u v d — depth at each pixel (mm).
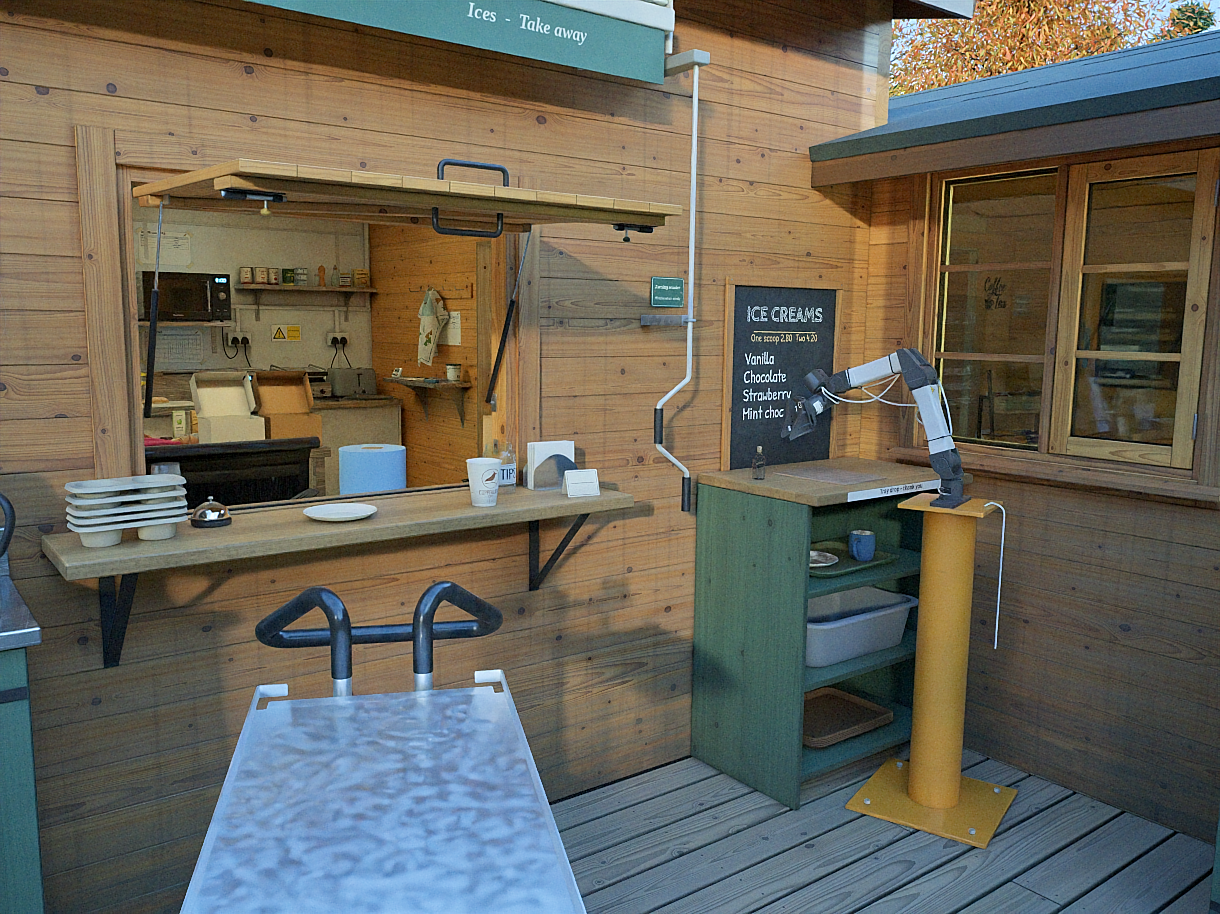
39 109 1973
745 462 3283
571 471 2590
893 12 3479
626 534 3022
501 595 2773
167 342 6194
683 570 3183
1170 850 2733
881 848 2740
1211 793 2762
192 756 2304
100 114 2038
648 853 2685
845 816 2900
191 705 2289
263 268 6344
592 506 2539
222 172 1594
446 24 2293
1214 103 2343
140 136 2070
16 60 1940
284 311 6614
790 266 3319
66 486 1946
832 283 3425
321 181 1636
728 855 2680
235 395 4092
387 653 2578
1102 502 2946
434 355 6115
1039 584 3125
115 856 2228
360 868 944
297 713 1313
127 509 1958
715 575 3130
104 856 2212
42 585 2074
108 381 2087
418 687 1416
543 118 2675
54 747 2124
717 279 3126
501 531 2747
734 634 3080
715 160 3063
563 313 2788
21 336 1999
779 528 2895
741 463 3272
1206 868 2643
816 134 3320
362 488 2656
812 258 3379
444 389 5935
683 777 3137
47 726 2111
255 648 2365
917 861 2661
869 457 3617
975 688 3336
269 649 2386
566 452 2709
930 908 2447
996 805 2952
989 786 3073
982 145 2824
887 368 2939
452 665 2702
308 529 2140
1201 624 2751
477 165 1849
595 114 2775
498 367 2683
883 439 3561
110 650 2122
